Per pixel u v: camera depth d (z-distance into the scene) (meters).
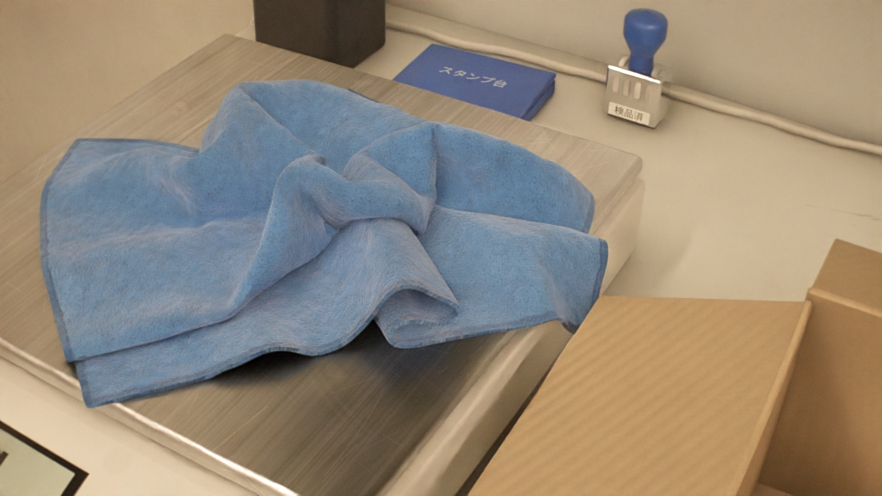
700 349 0.437
